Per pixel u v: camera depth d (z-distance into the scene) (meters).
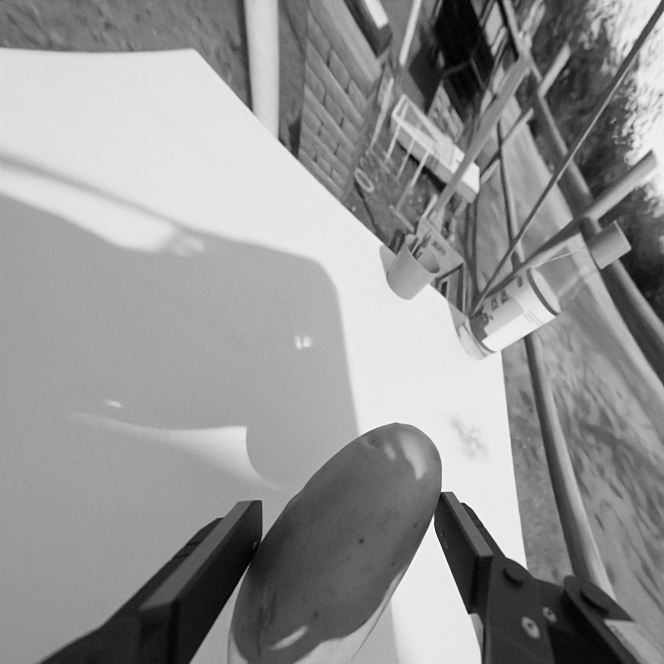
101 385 0.158
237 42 1.238
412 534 0.084
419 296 0.427
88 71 0.234
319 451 0.216
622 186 1.358
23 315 0.156
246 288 0.234
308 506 0.081
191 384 0.180
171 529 0.150
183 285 0.204
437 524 0.107
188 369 0.183
